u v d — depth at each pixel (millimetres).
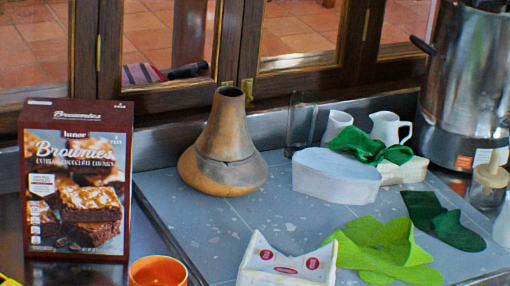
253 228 1775
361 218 1838
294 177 1906
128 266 1623
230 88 1831
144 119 2021
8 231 1678
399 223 1761
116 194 1572
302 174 1894
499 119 1985
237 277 1531
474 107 1973
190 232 1740
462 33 1923
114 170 1549
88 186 1559
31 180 1543
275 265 1560
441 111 2019
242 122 1814
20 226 1697
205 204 1836
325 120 2115
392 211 1881
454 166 2047
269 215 1823
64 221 1588
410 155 1973
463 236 1814
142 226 1744
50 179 1545
